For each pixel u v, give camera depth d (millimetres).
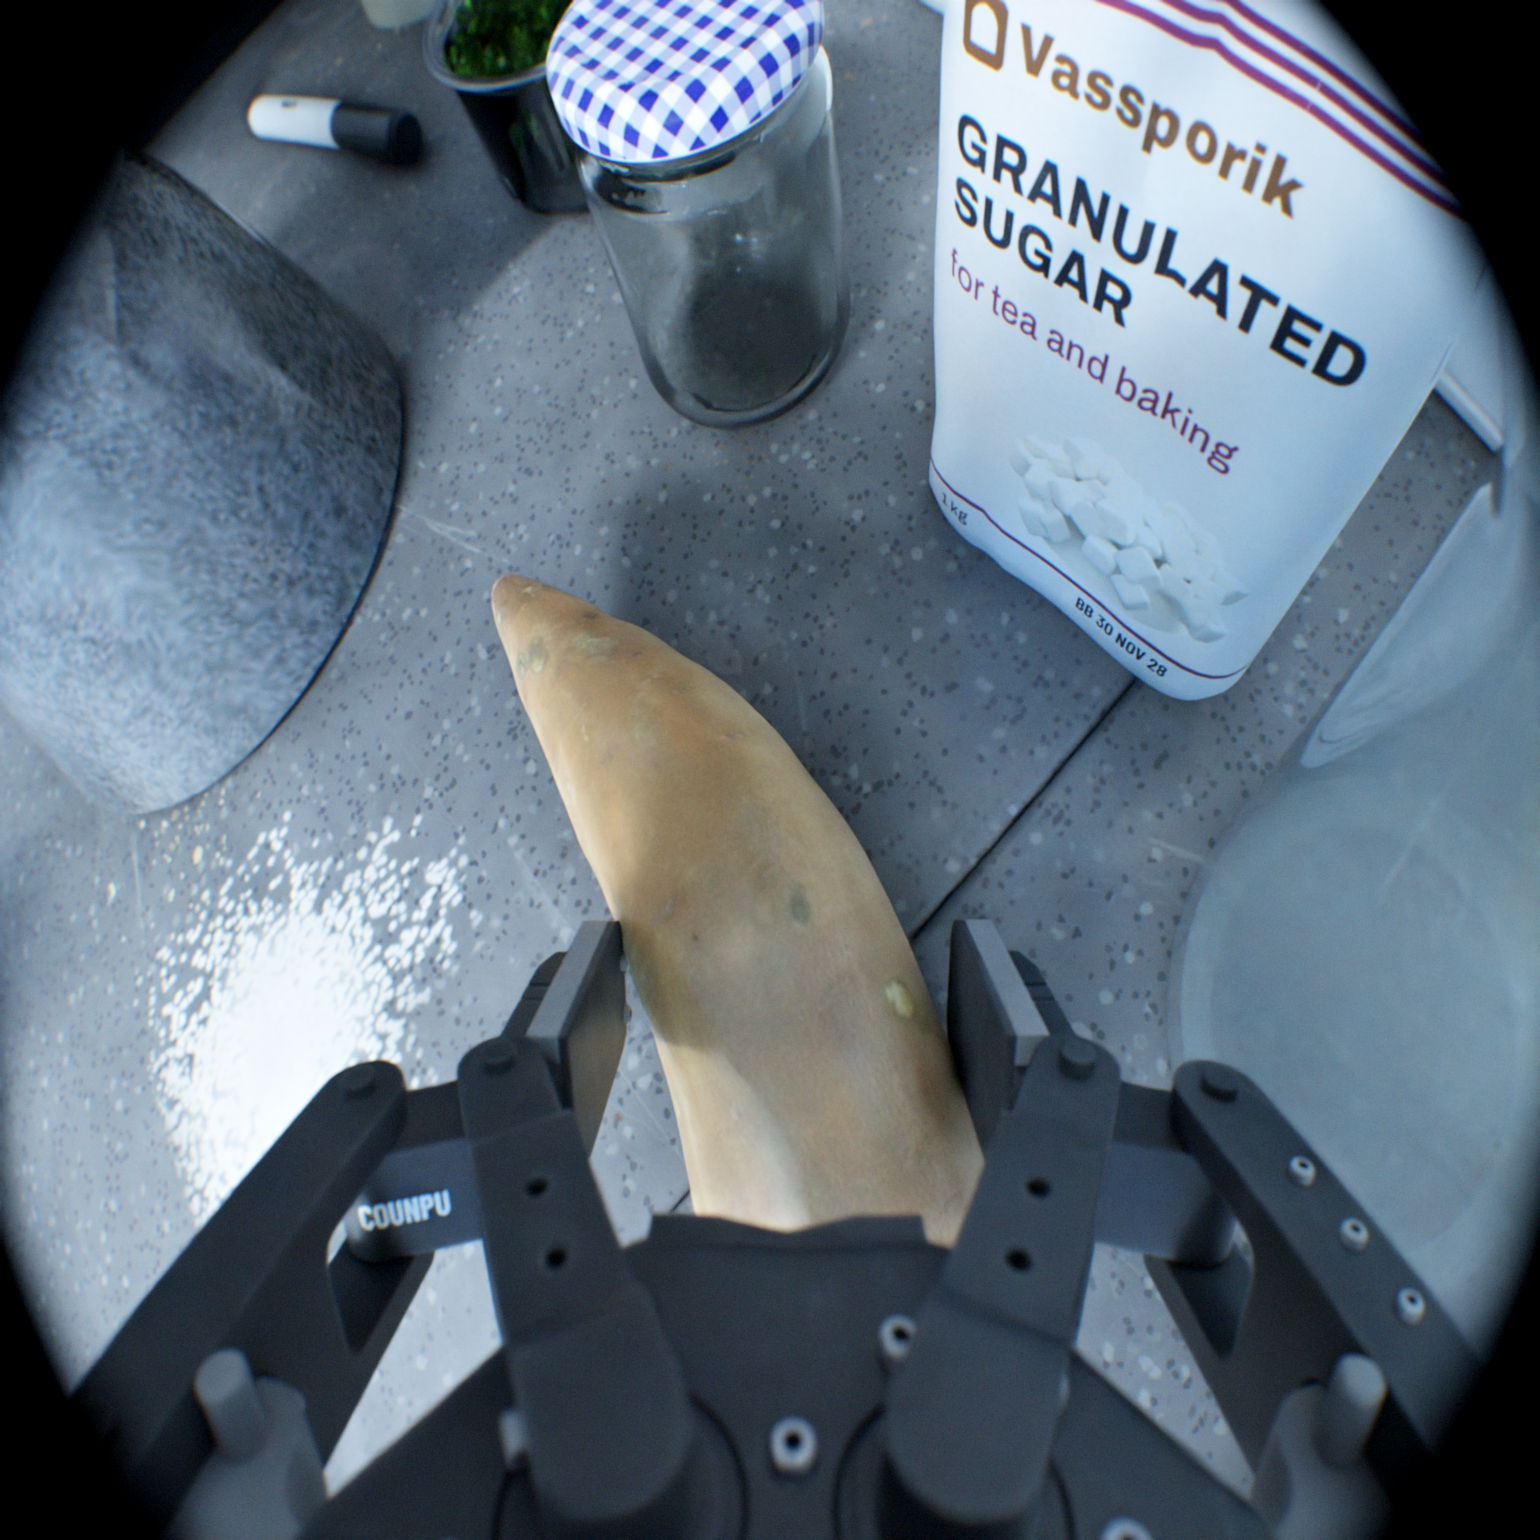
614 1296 63
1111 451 138
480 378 251
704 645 209
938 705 192
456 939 200
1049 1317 61
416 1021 196
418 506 242
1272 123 82
